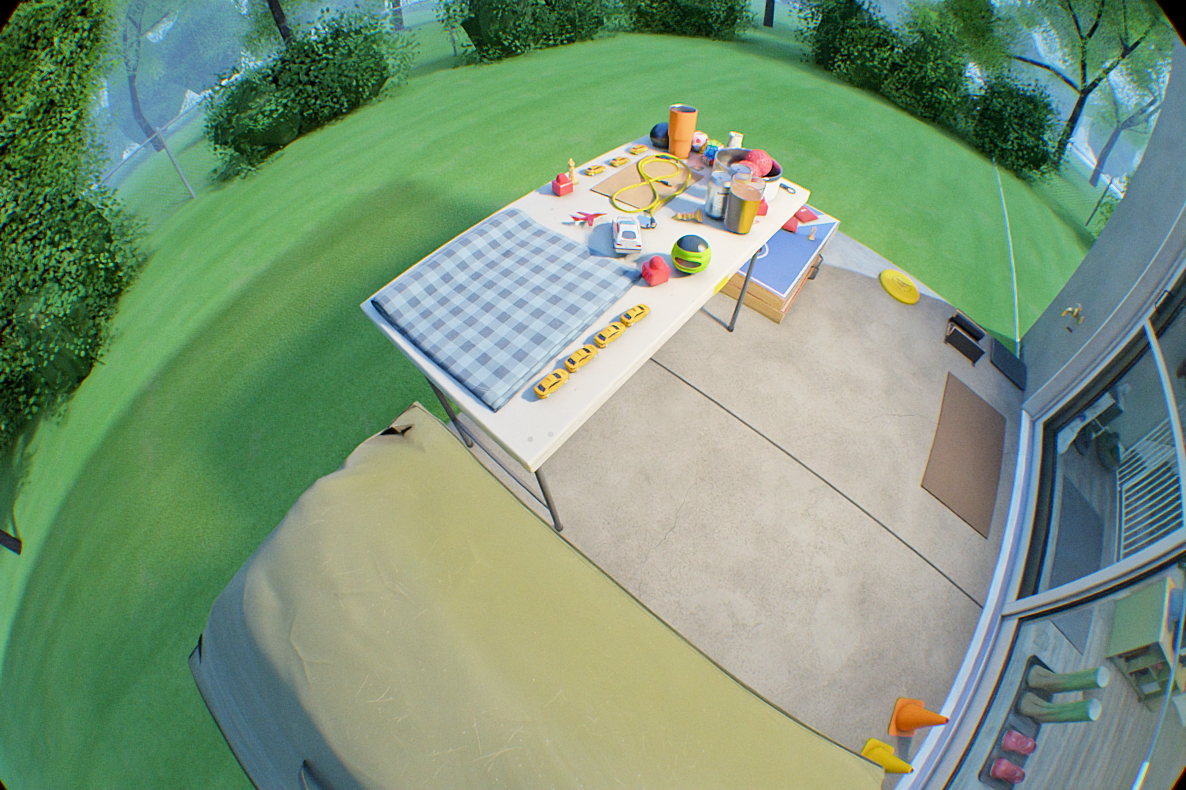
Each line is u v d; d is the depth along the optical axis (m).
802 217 1.976
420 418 0.646
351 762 0.242
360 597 0.348
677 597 1.237
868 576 1.213
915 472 1.399
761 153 1.053
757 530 1.336
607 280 0.895
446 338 0.826
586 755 0.289
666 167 1.176
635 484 1.441
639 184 1.110
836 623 1.144
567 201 1.083
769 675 1.082
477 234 0.967
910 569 1.203
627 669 0.402
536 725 0.300
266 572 0.347
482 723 0.292
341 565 0.364
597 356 0.800
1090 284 1.061
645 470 1.467
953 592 1.127
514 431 0.723
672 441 1.521
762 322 1.809
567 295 0.876
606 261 0.932
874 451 1.459
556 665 0.369
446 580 0.400
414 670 0.313
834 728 0.954
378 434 0.594
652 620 0.492
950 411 1.525
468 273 0.929
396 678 0.304
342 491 0.429
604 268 0.917
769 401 1.595
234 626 0.324
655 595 1.244
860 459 1.446
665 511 1.388
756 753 0.344
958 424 1.488
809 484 1.409
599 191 1.100
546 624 0.413
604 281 0.893
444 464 0.576
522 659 0.358
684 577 1.270
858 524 1.315
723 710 0.393
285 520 0.392
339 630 0.321
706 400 1.605
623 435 1.540
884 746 0.878
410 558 0.401
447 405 1.283
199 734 0.892
